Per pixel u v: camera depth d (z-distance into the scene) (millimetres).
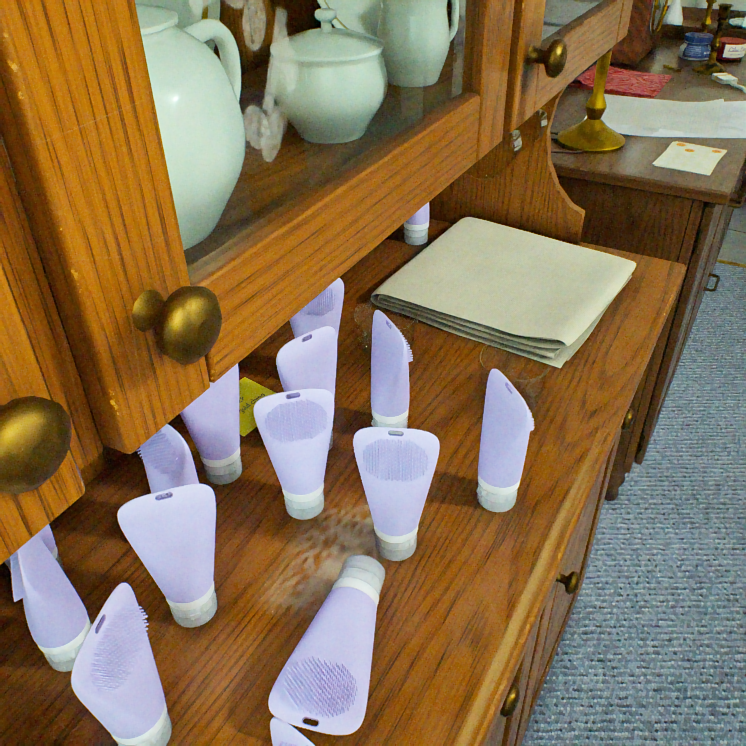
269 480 728
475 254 1067
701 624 1550
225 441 693
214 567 642
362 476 600
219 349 340
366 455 583
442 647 575
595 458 746
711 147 1463
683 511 1807
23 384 247
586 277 1002
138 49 249
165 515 531
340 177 410
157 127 267
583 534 1191
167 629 592
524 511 689
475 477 726
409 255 1110
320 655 533
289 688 515
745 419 2084
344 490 715
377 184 434
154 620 600
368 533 670
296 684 521
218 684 553
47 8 216
